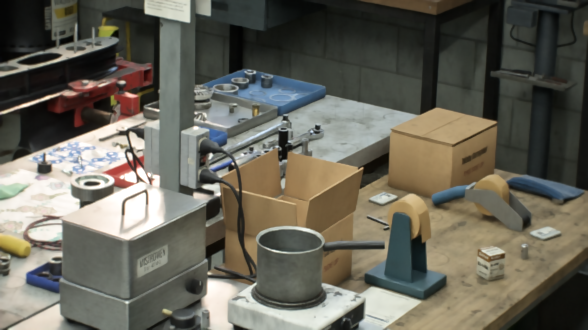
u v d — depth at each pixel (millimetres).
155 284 3134
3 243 3513
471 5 6431
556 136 6737
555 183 4428
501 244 3982
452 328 3485
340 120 4579
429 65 6223
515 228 4081
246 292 3192
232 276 3425
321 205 3518
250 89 4843
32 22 7703
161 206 3211
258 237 3170
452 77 6970
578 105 6648
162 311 3084
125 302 3069
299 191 3787
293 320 3075
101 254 3077
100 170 4079
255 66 7585
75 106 4641
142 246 3073
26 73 4482
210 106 4638
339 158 4245
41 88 4562
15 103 4444
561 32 6622
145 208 3197
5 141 7388
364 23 7175
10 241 3504
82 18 8165
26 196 3871
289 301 3123
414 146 4292
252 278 3403
